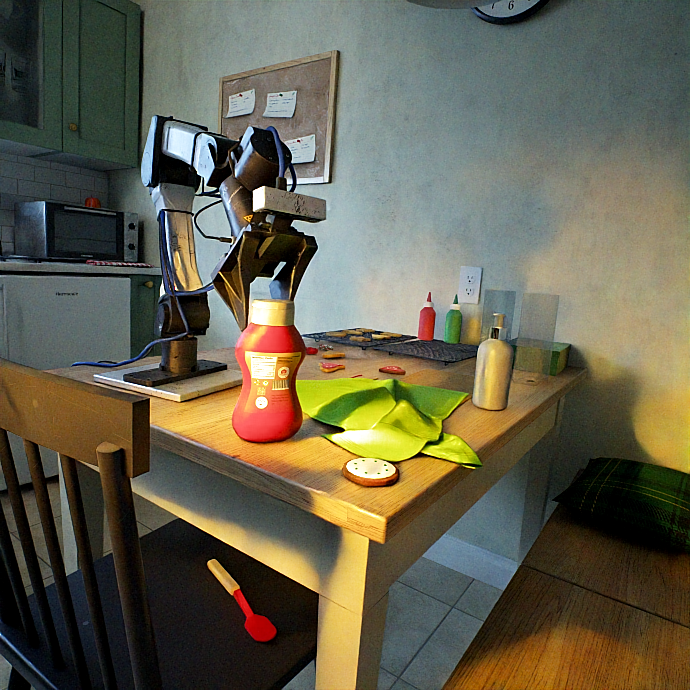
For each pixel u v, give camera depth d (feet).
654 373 4.183
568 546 3.191
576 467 4.615
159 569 2.720
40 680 1.960
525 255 4.718
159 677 1.595
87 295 6.651
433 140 5.151
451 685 2.038
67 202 8.186
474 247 5.000
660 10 3.920
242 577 2.708
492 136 4.796
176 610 2.411
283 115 6.165
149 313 7.640
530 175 4.626
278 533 1.985
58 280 6.311
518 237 4.741
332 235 6.005
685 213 3.956
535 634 2.368
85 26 7.034
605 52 4.175
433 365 4.051
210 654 2.154
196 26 7.077
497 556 5.120
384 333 5.164
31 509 5.989
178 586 2.591
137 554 1.419
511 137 4.694
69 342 6.543
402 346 4.956
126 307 7.147
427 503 1.747
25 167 7.590
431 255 5.280
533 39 4.498
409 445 2.047
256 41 6.440
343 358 4.082
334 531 1.789
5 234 7.505
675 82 3.911
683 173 3.939
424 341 4.992
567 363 4.484
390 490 1.694
